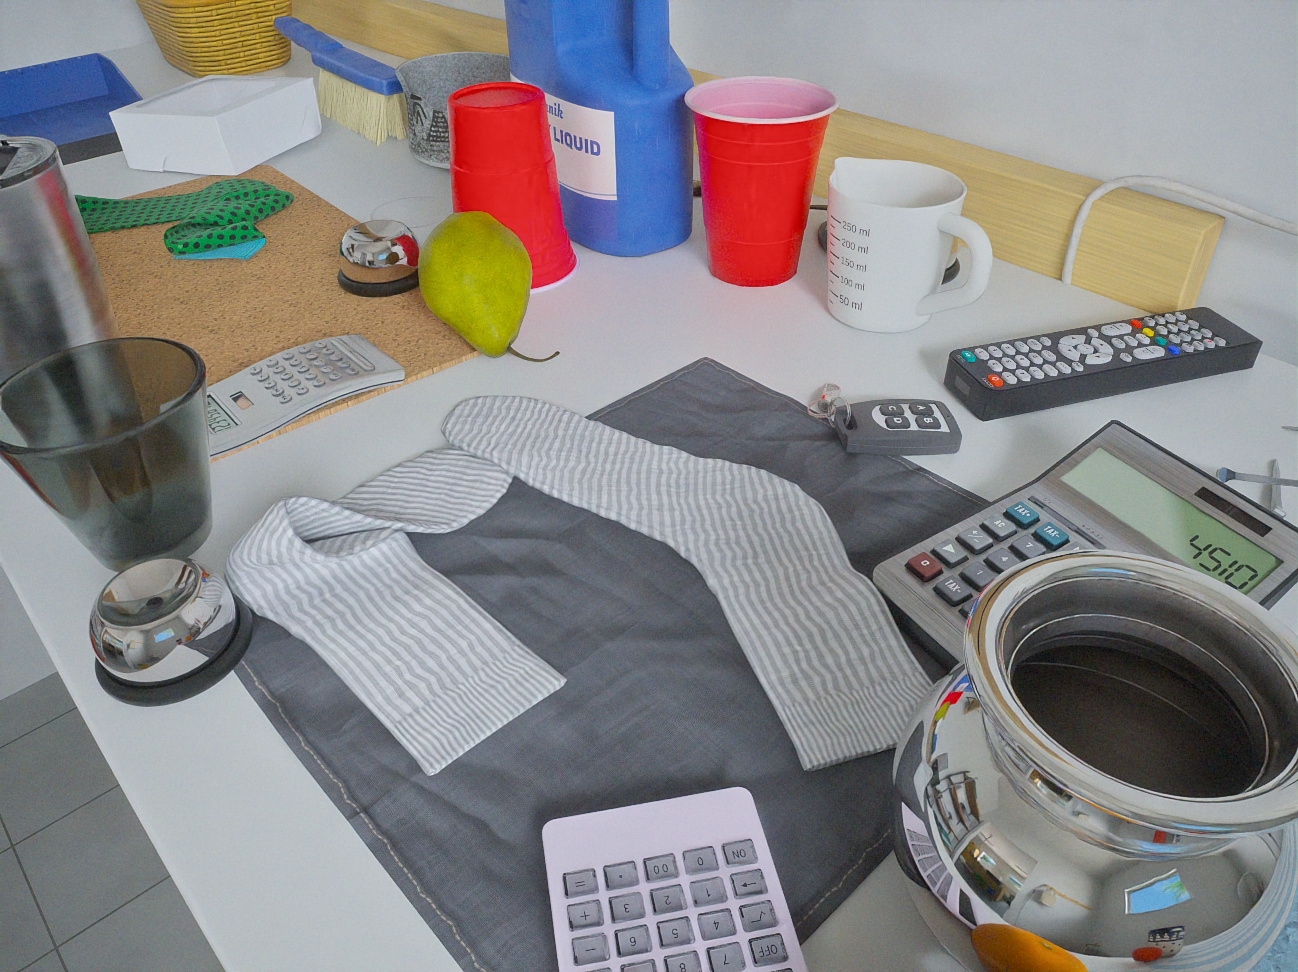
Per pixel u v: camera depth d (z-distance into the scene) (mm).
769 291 643
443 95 869
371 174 833
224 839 323
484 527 451
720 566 421
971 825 240
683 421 519
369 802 333
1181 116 588
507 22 675
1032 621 261
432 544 442
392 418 527
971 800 243
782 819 327
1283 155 555
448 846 320
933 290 583
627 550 437
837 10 738
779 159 585
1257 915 223
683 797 324
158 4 1053
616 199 655
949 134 714
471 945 292
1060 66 631
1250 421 516
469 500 460
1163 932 219
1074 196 623
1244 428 511
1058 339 547
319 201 774
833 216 570
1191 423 515
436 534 447
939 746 258
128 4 1228
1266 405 528
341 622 396
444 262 539
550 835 312
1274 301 594
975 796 242
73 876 1288
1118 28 593
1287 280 583
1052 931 226
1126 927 220
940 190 591
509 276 553
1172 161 604
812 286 649
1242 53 548
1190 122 586
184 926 1233
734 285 651
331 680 376
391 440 510
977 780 244
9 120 985
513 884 308
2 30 1145
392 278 630
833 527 444
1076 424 515
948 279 645
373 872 313
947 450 489
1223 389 542
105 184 830
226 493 475
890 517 453
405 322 606
